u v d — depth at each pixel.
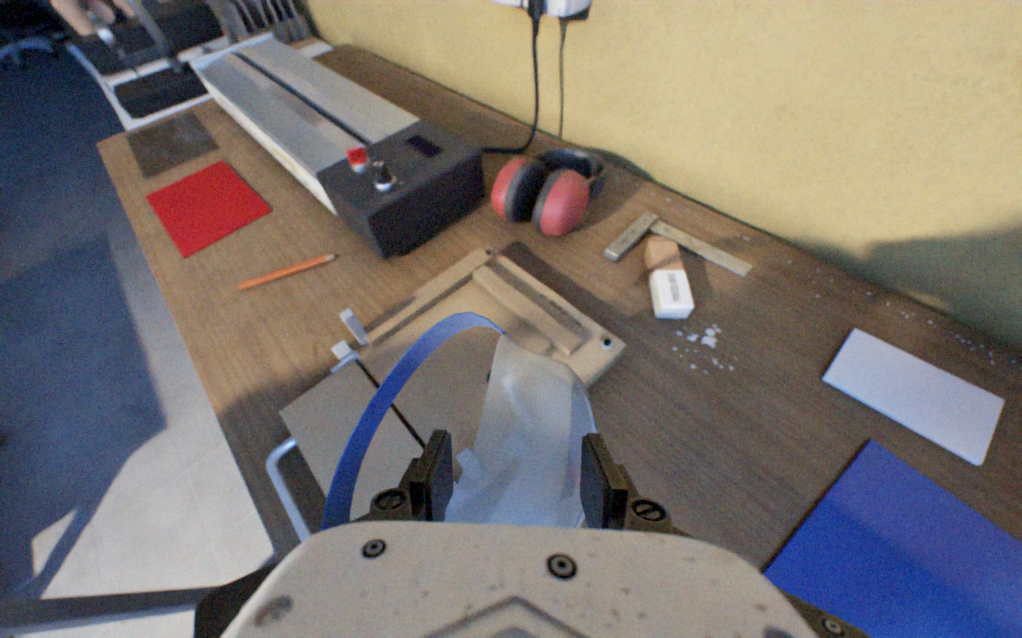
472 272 0.437
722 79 0.422
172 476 1.274
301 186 0.634
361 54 0.948
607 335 0.381
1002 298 0.357
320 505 0.338
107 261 1.981
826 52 0.347
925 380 0.343
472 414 0.347
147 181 0.694
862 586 0.267
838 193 0.404
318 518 0.332
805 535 0.287
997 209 0.326
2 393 1.549
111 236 2.105
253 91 0.671
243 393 0.413
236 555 1.116
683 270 0.420
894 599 0.262
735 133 0.445
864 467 0.310
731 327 0.400
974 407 0.326
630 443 0.342
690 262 0.456
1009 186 0.313
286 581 0.066
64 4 1.030
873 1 0.309
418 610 0.059
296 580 0.066
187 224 0.599
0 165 2.751
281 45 0.795
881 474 0.306
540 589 0.062
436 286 0.427
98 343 1.654
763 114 0.412
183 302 0.503
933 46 0.299
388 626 0.057
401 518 0.101
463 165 0.480
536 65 0.527
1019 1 0.261
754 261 0.447
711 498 0.310
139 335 1.659
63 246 2.096
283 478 0.337
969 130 0.311
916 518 0.287
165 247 0.575
